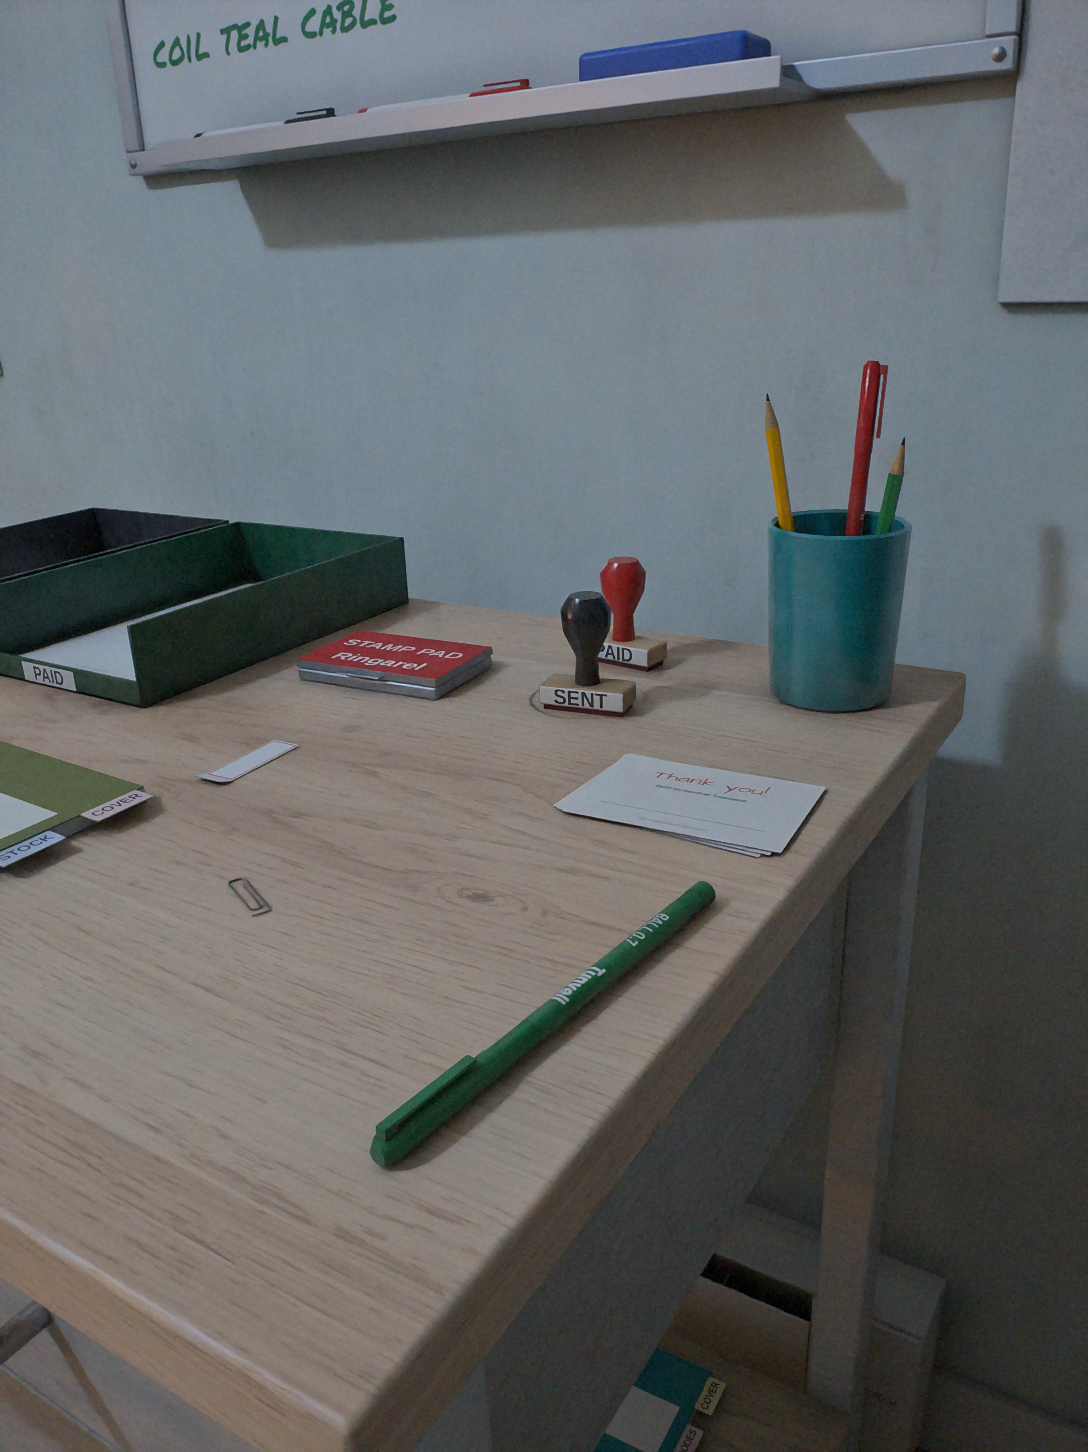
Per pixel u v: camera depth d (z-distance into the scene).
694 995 0.379
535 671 0.697
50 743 0.616
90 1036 0.370
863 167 0.681
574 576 0.889
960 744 0.771
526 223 0.810
